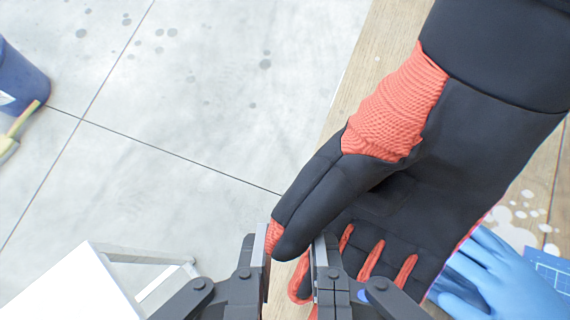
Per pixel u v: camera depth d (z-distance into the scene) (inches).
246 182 57.97
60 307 24.82
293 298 8.52
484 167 6.04
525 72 5.29
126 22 68.83
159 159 59.47
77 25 69.20
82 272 25.50
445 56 5.79
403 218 7.87
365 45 22.34
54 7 70.90
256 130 60.27
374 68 21.79
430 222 7.66
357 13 66.76
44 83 62.97
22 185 59.28
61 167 59.95
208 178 58.02
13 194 58.86
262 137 59.81
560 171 19.22
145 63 65.64
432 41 5.98
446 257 7.87
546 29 4.95
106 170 59.37
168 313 4.95
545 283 15.69
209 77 64.01
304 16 67.15
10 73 55.25
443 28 5.77
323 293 5.18
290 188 6.25
